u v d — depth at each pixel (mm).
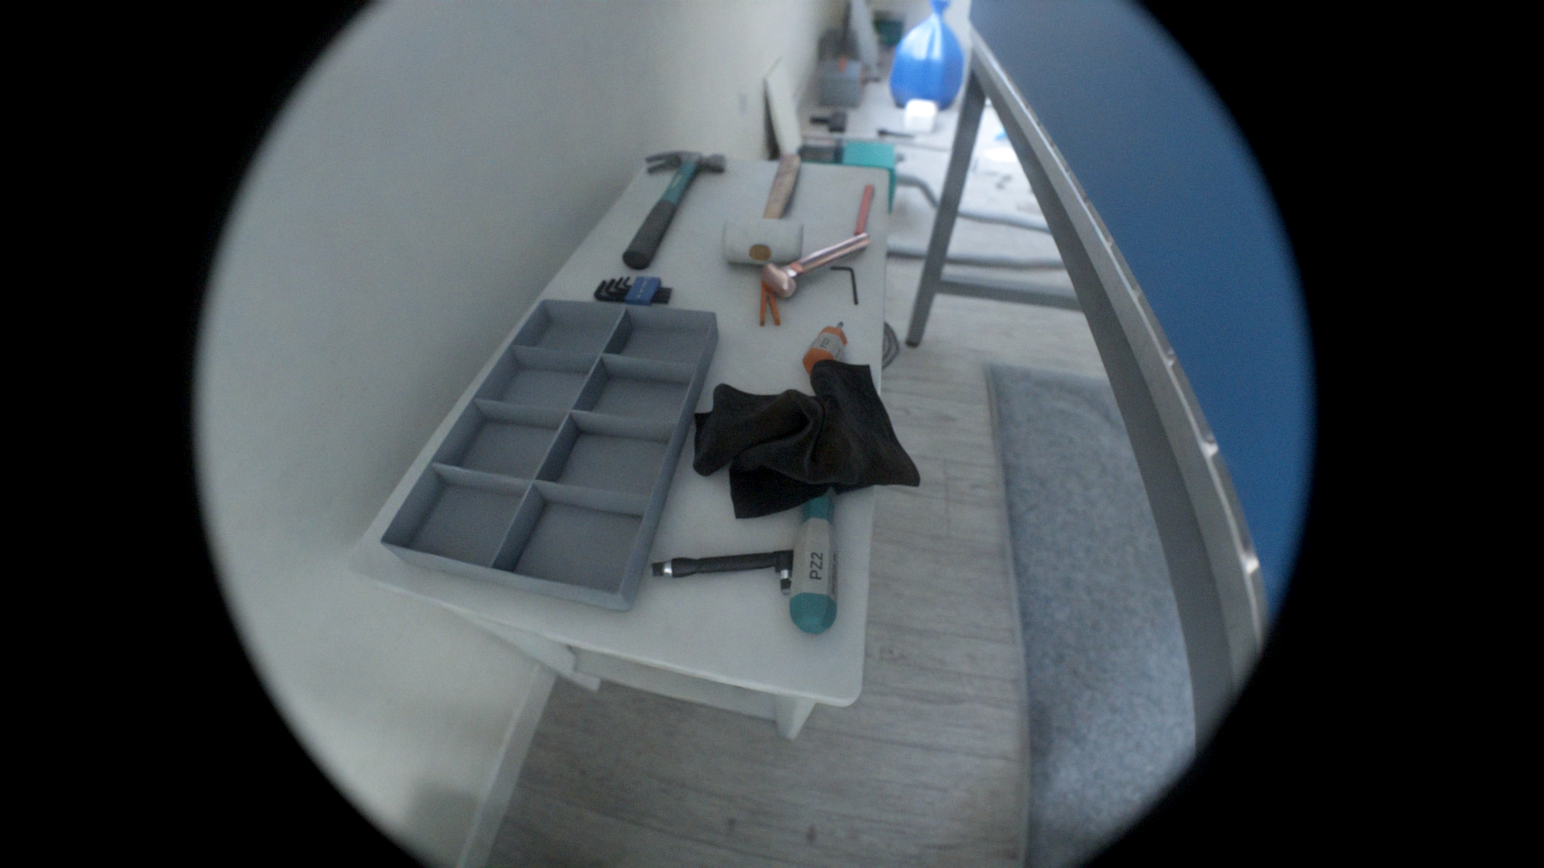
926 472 1067
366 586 432
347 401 396
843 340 493
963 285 1154
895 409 1188
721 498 400
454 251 497
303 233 330
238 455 299
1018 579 896
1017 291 1133
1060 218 401
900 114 2571
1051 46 392
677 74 1000
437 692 538
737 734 752
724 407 414
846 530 378
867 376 473
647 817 675
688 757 731
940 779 695
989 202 1876
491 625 488
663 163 816
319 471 374
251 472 312
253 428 311
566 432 421
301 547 360
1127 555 911
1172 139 218
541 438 443
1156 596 852
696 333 530
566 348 524
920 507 1011
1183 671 755
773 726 759
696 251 647
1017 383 1226
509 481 384
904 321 1404
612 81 750
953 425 1150
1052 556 922
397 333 441
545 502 397
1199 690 174
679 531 382
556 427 446
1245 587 154
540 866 624
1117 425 1126
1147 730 701
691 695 671
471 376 553
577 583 353
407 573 361
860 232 654
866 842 645
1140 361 252
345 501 403
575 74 649
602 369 477
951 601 881
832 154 1772
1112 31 275
